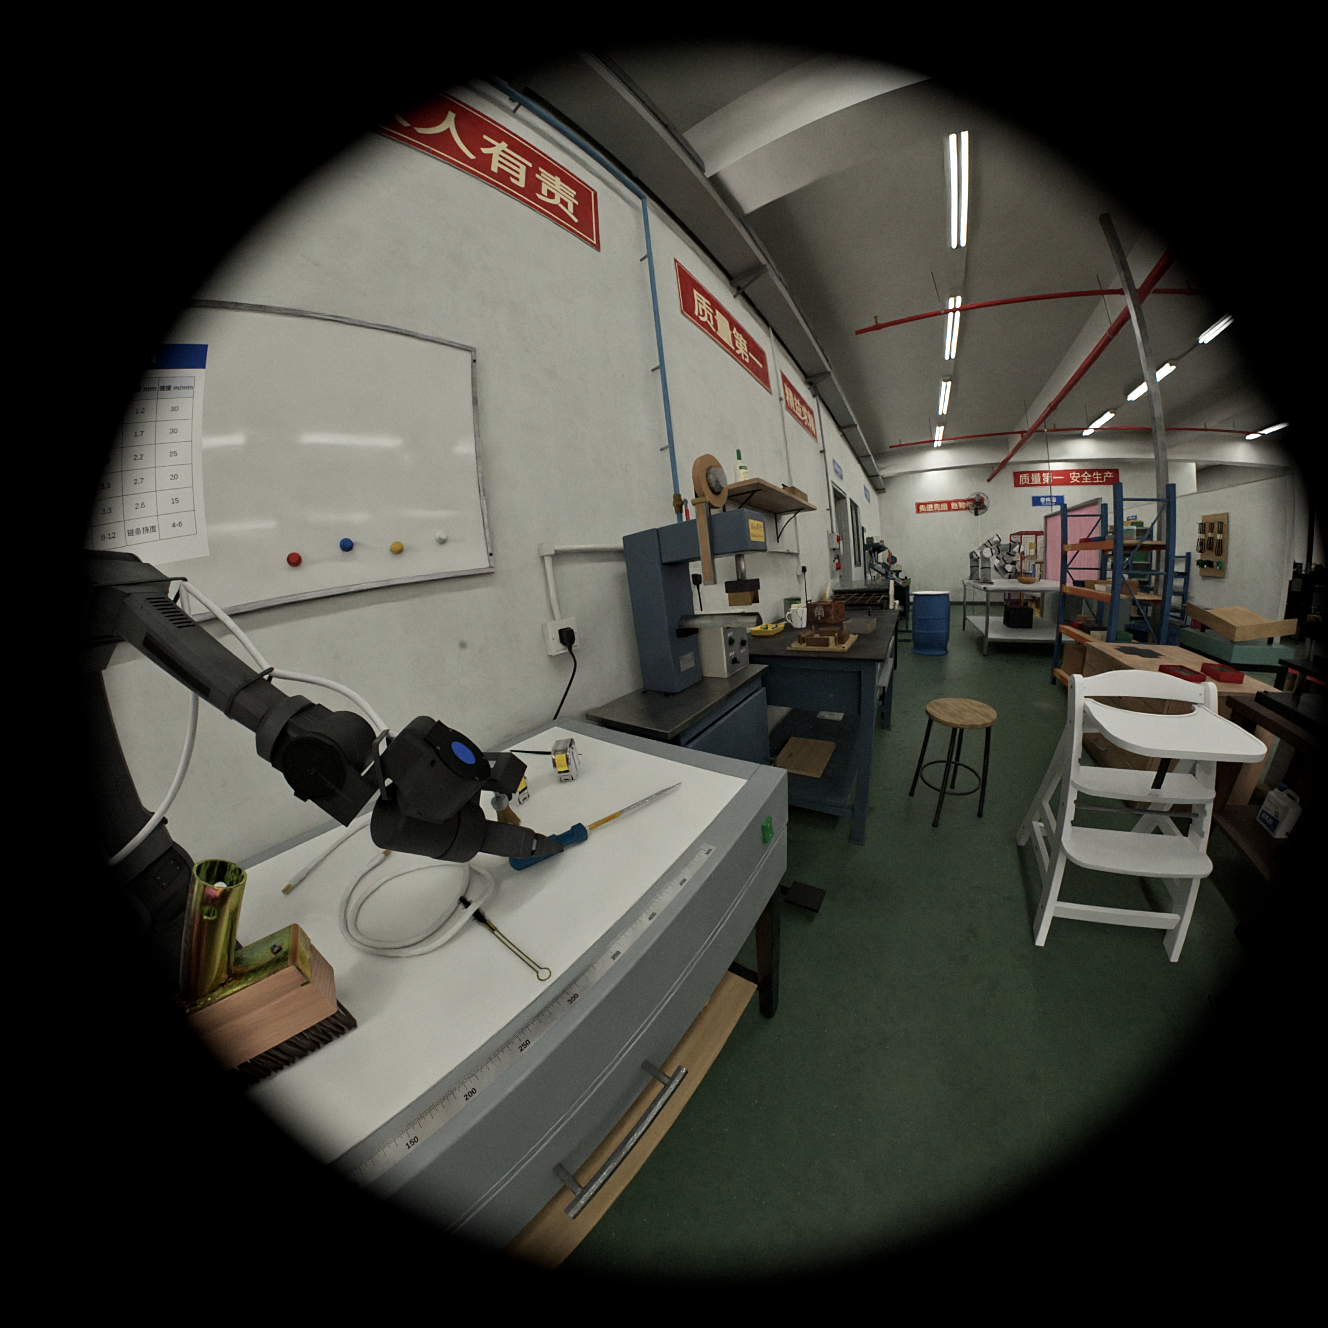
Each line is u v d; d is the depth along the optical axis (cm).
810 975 78.2
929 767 167.4
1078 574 294.5
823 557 303.0
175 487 19.9
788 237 154.3
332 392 36.0
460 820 24.5
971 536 695.2
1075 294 117.7
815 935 91.0
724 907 36.1
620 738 68.1
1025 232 106.4
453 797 21.2
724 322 144.2
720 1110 47.0
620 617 103.6
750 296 162.2
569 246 68.0
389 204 29.6
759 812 42.5
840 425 378.5
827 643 119.9
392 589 52.4
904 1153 31.3
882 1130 37.0
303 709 17.3
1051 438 446.0
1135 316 87.5
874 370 332.4
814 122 57.3
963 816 126.6
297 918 22.2
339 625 45.0
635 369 98.8
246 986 8.5
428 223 37.6
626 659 106.6
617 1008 21.5
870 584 532.0
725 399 149.1
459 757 22.4
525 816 44.3
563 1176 13.0
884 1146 33.8
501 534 70.4
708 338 133.9
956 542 719.4
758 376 179.5
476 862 35.0
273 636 35.9
